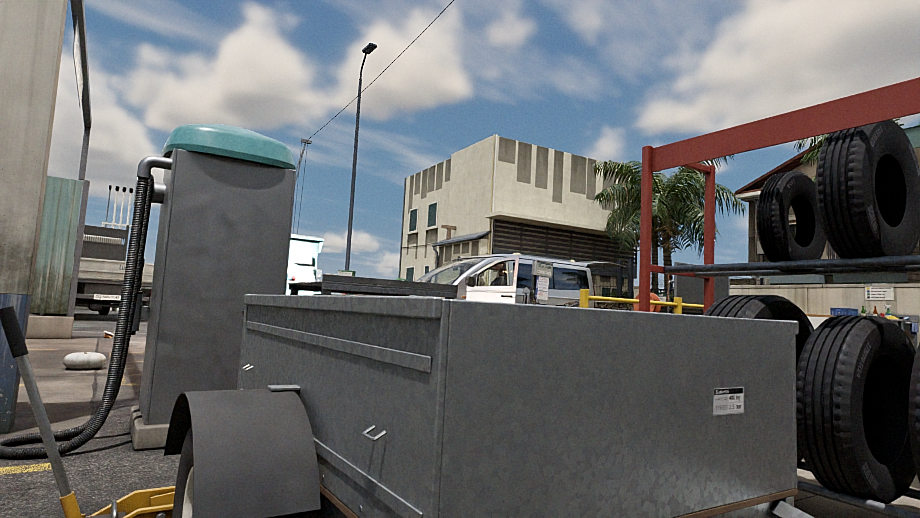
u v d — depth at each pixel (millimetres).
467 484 737
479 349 759
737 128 2138
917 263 1718
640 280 2423
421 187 27057
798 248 2088
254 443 998
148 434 2336
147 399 2367
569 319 853
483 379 760
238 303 2582
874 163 1812
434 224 25350
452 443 728
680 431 984
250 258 2622
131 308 2544
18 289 2546
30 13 2627
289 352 1291
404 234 28333
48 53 2654
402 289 3027
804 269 2111
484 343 764
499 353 777
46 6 2661
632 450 914
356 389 943
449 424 727
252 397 1110
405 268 27823
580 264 12630
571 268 12302
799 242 2254
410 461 763
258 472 965
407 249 27827
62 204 7626
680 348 997
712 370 1045
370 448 874
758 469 1110
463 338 746
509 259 10381
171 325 2428
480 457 750
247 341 1662
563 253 22310
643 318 947
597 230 22303
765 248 2082
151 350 2432
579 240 23016
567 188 22850
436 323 740
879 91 1754
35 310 7409
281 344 1354
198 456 938
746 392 1102
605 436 882
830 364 1756
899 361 1916
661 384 963
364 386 916
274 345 1406
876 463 1770
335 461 979
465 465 737
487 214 20562
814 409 1749
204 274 2510
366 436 832
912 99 1681
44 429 1297
